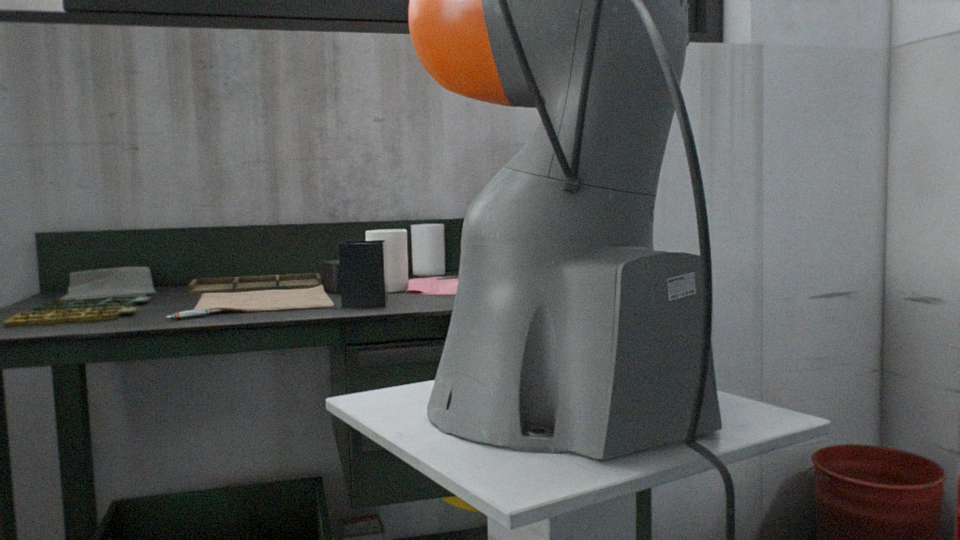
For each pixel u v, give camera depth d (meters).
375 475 1.180
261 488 1.528
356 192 1.677
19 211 1.511
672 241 1.886
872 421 2.091
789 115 1.940
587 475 0.534
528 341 0.602
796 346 2.007
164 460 1.623
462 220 1.720
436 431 0.642
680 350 0.585
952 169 1.833
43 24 1.493
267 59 1.605
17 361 1.037
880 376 2.085
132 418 1.599
